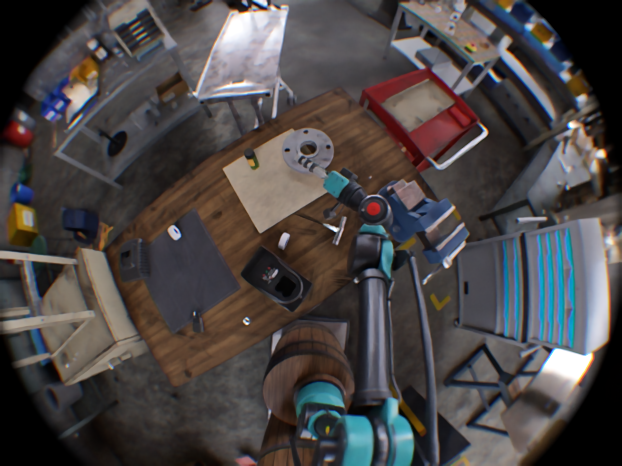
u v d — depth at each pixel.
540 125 1.832
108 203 1.665
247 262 0.741
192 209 0.767
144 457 1.268
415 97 0.932
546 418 0.752
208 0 2.130
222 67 0.806
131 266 0.665
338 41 1.927
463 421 1.349
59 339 0.524
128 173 1.705
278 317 0.716
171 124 1.541
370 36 1.955
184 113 1.553
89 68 0.830
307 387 0.715
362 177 0.782
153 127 1.543
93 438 1.181
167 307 0.716
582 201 0.857
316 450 0.229
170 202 0.773
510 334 0.883
